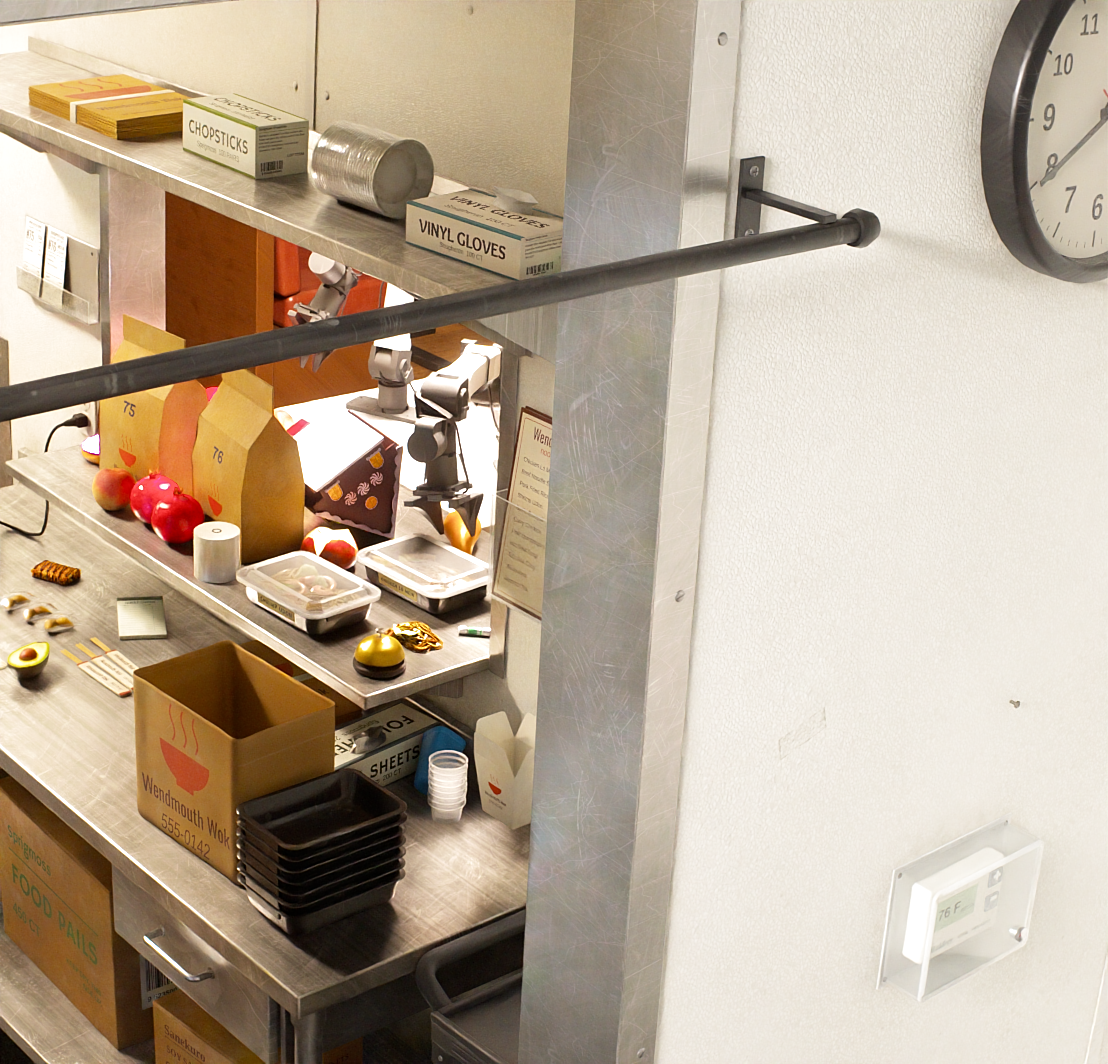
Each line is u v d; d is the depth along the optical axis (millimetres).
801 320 1750
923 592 1981
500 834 3537
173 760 3400
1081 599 2168
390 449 3973
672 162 1611
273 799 3282
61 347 4539
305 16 3640
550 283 1438
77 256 4398
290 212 3316
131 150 3630
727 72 1601
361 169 3263
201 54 3904
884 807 2053
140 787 3492
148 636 4101
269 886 3212
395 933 3258
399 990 3370
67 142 3728
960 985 2260
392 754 3641
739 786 1893
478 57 3325
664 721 1792
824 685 1927
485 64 3316
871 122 1729
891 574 1940
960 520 1984
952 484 1958
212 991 3338
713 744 1850
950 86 1780
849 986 2116
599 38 1640
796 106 1666
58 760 3665
